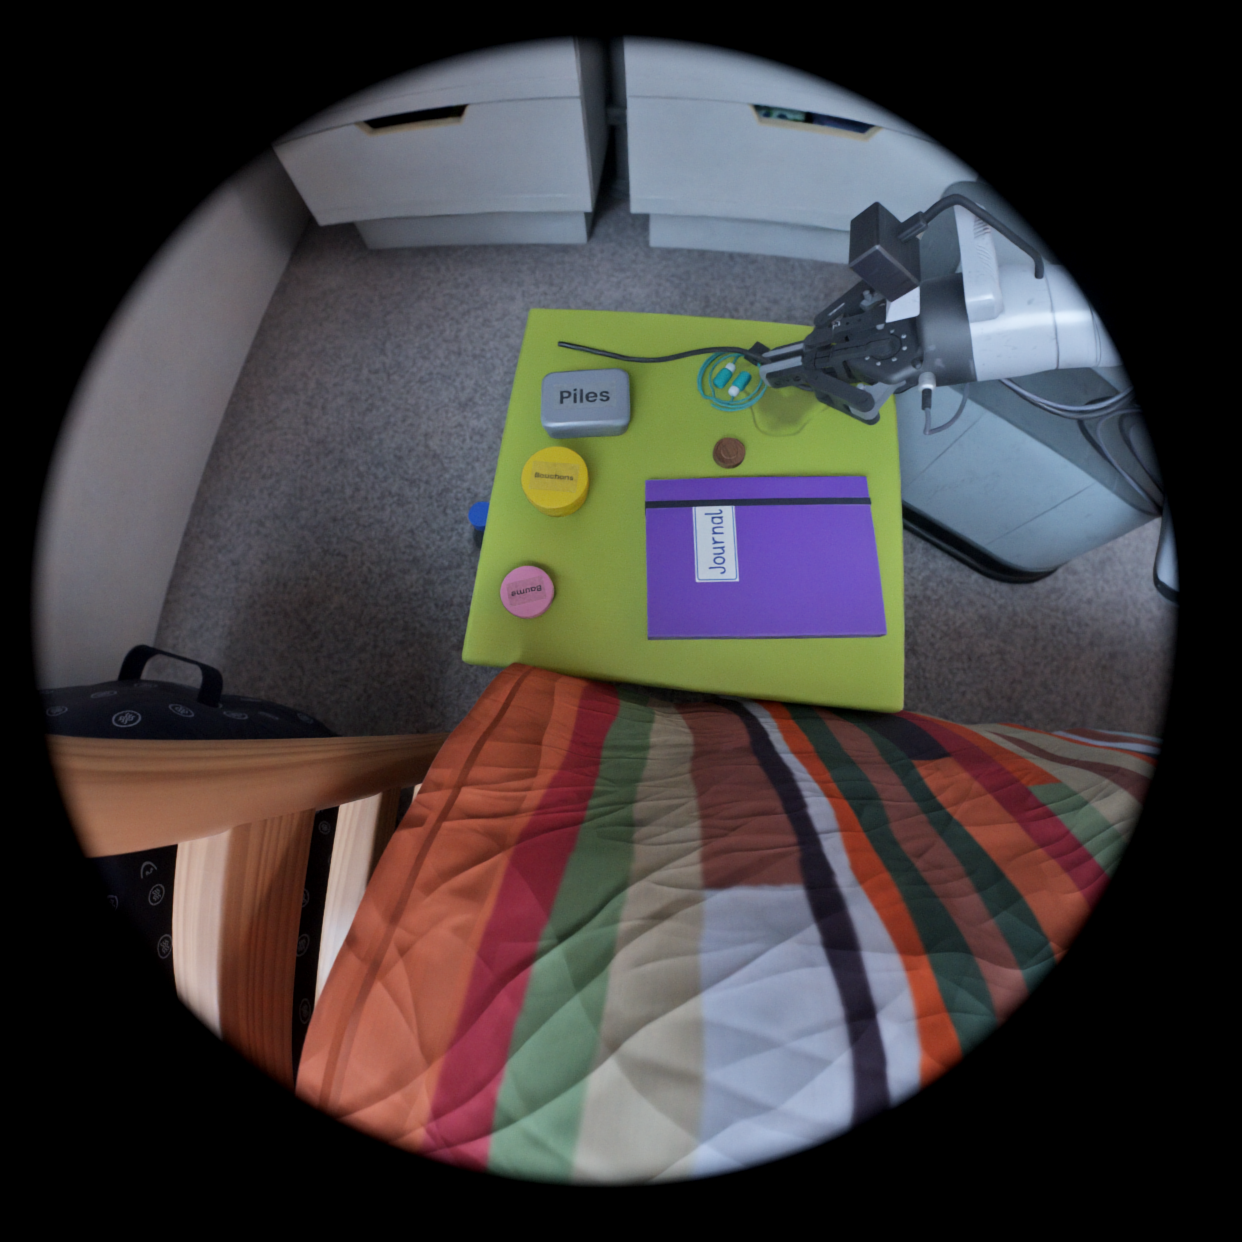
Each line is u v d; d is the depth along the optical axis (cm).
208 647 81.6
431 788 22.0
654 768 27.4
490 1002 15.1
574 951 16.4
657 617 37.8
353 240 100.5
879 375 33.2
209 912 17.4
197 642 81.9
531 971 15.9
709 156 68.6
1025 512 58.8
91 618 69.3
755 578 37.9
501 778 23.3
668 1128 11.8
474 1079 13.4
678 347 44.5
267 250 94.0
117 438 69.9
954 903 18.8
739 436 42.1
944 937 17.0
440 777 22.6
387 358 91.9
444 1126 12.3
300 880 22.5
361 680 78.3
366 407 89.7
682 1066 13.1
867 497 38.6
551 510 39.7
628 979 15.6
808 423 42.0
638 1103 12.5
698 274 91.3
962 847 22.0
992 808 24.4
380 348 92.6
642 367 44.2
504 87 60.1
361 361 92.2
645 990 15.2
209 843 18.0
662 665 38.3
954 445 57.4
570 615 39.7
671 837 21.4
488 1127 12.3
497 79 58.7
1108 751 30.7
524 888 18.5
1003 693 70.9
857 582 37.3
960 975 15.4
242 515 86.8
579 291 92.1
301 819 22.5
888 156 61.9
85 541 66.8
